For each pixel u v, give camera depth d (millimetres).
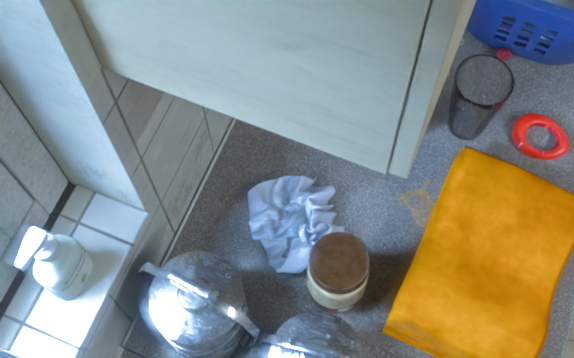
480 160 1209
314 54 599
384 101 618
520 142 1290
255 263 1236
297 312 1205
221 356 1140
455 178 1198
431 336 1134
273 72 650
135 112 916
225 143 1318
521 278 1168
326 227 1219
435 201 1270
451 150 1305
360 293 1133
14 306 1035
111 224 1077
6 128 894
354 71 597
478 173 1197
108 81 816
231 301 1043
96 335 1070
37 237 897
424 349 1170
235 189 1286
